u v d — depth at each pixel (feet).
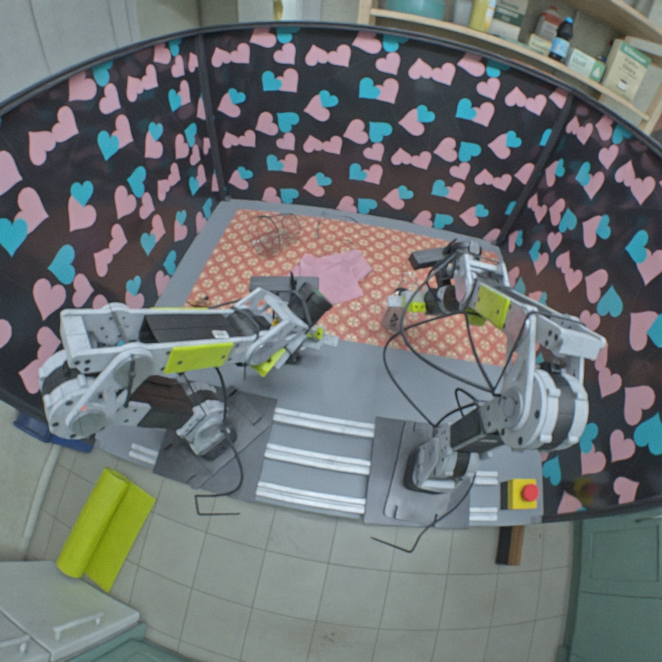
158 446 1.986
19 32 1.382
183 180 2.638
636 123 2.542
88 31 2.264
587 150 1.716
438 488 1.616
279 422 2.095
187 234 2.997
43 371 0.769
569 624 2.848
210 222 3.358
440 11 1.935
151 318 1.002
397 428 2.062
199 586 3.503
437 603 3.496
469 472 1.381
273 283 1.734
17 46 1.481
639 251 1.289
